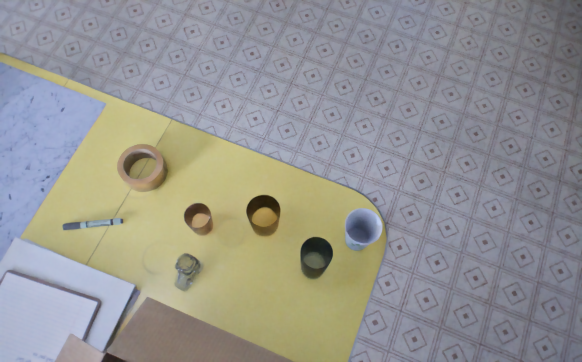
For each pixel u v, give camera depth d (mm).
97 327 1001
